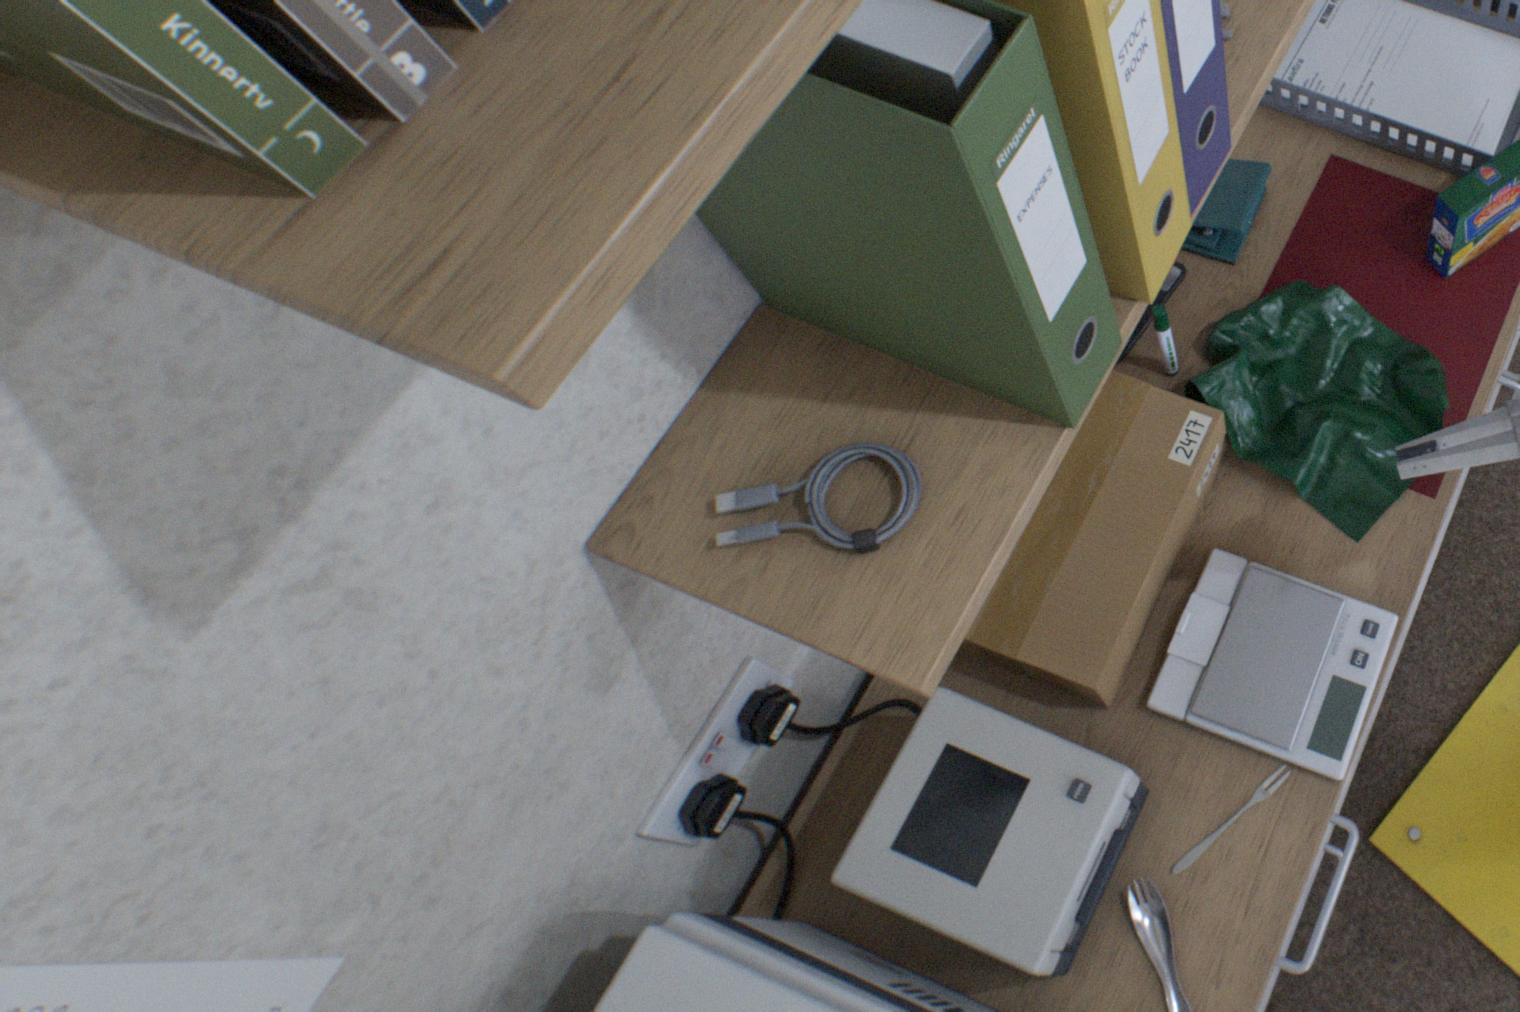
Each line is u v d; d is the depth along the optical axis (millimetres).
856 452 761
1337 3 1562
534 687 741
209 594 524
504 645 704
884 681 1158
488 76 378
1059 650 1092
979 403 794
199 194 353
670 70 383
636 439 749
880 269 675
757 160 610
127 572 488
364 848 657
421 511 614
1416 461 880
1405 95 1503
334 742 614
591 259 352
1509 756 1872
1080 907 994
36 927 504
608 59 384
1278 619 1177
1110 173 701
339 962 668
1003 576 1119
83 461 458
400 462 592
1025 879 959
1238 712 1135
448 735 687
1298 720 1136
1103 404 1202
